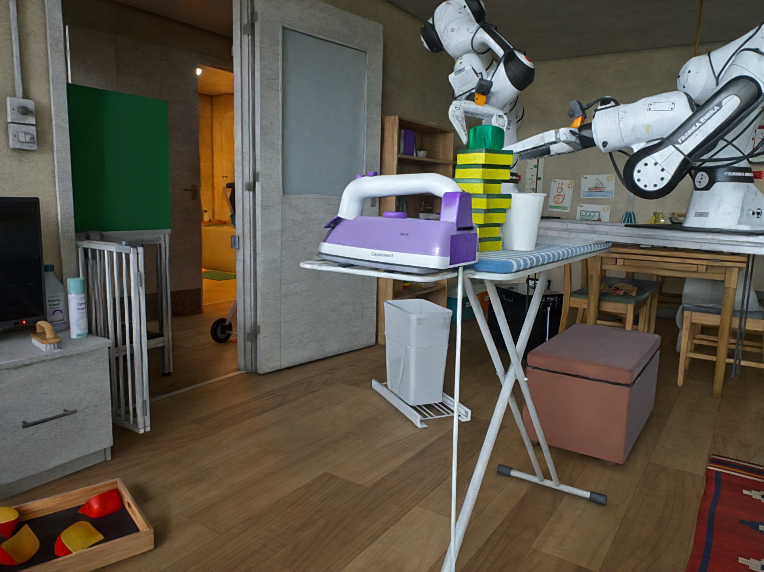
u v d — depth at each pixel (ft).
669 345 13.288
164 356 9.962
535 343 11.753
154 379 9.867
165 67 13.767
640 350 7.677
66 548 4.988
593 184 17.098
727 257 9.351
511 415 8.694
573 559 5.240
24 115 6.708
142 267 7.027
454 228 2.722
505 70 4.928
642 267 10.247
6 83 6.587
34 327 7.145
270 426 8.025
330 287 11.253
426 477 6.694
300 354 10.879
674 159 3.364
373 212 11.918
